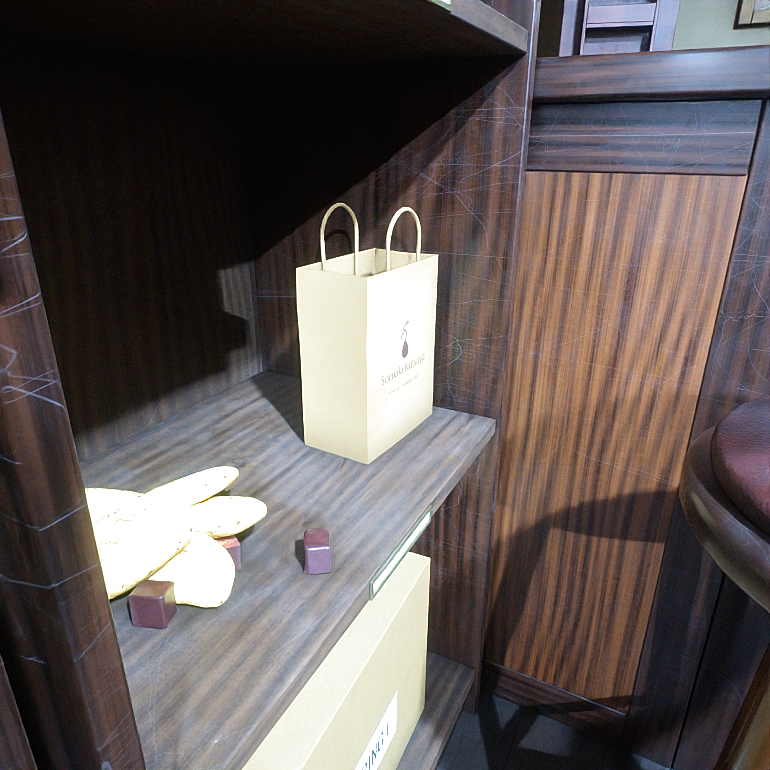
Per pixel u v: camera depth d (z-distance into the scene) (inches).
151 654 15.36
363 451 24.42
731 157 22.52
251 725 13.50
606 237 25.58
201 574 16.45
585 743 34.76
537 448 30.49
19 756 6.00
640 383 26.99
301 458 24.98
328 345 23.84
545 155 25.52
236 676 14.74
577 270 26.60
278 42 20.57
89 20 17.06
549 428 29.80
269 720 14.01
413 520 20.90
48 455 7.42
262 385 32.50
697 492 14.87
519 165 24.28
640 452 28.07
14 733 5.90
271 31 18.56
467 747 34.49
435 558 33.48
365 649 23.42
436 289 26.85
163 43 20.91
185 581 16.52
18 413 6.97
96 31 18.74
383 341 23.55
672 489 27.96
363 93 26.29
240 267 31.35
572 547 31.50
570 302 27.22
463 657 35.06
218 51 22.65
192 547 16.71
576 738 35.05
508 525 32.90
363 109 26.54
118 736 9.38
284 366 33.85
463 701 33.49
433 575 33.98
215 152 28.32
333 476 23.64
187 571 16.55
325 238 29.72
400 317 24.33
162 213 26.15
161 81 24.89
